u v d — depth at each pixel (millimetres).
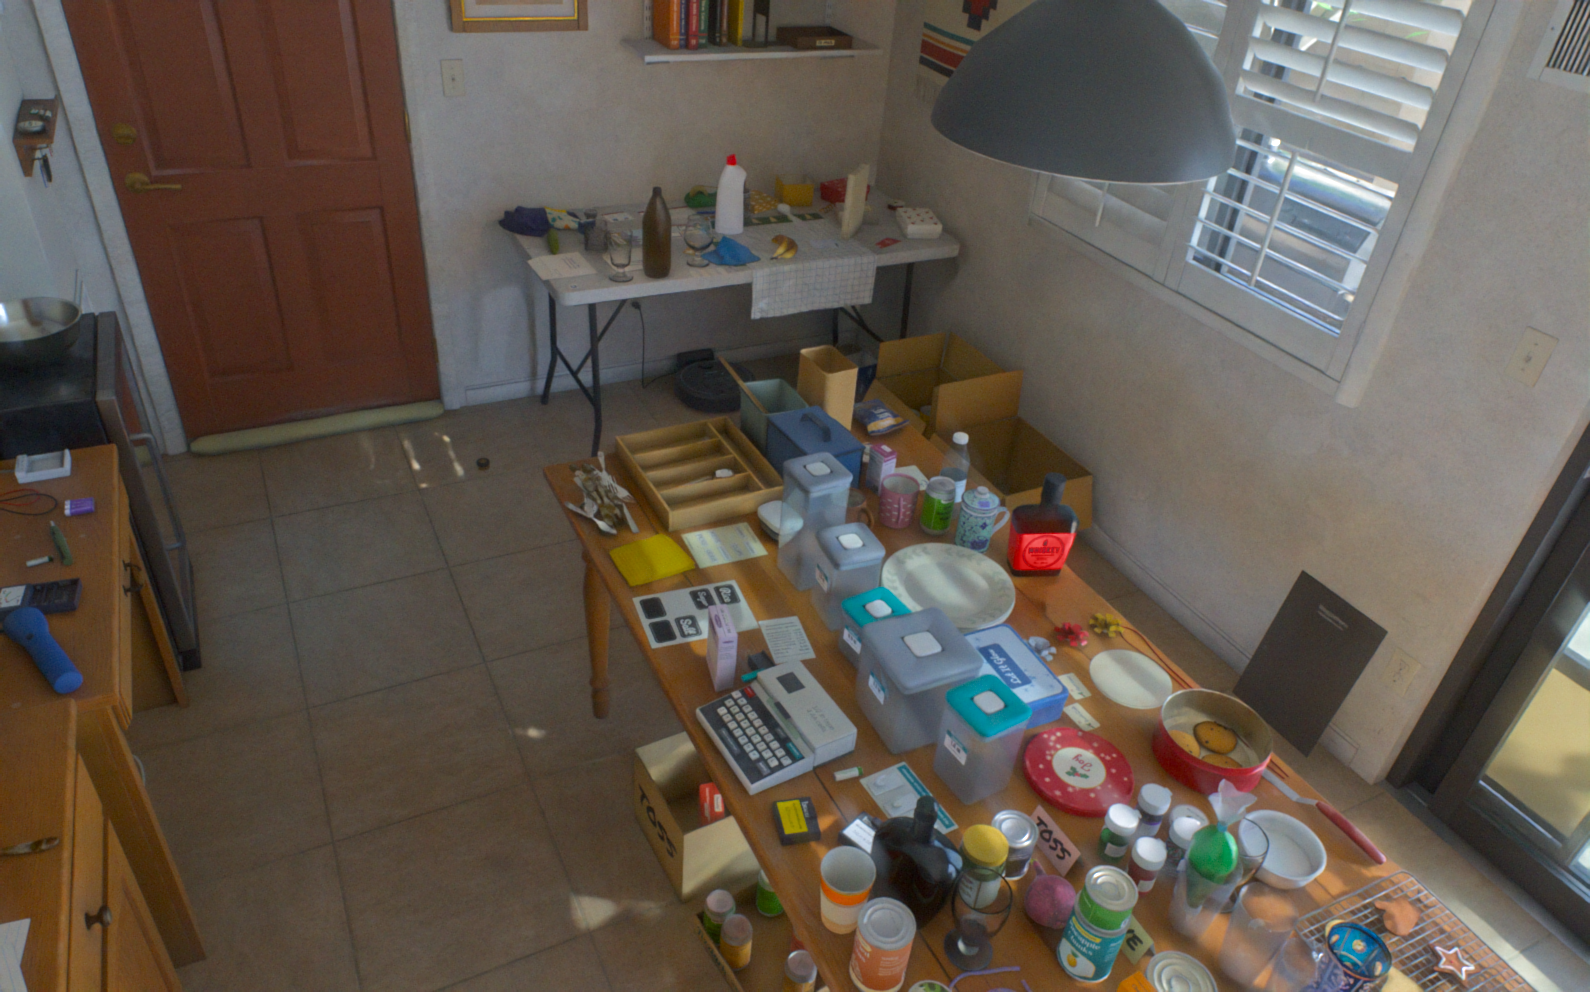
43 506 2158
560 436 3966
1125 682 1987
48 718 1632
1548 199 2170
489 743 2721
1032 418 3798
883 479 2329
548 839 2495
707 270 3481
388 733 2723
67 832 1473
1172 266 3033
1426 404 2487
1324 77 2475
